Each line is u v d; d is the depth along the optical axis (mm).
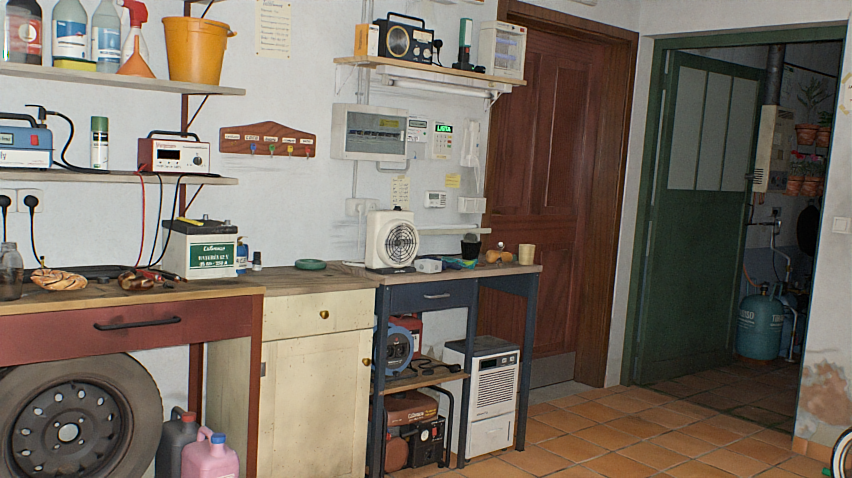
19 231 2340
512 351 3353
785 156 5208
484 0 3406
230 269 2473
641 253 4452
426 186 3400
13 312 1903
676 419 4034
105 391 2425
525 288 3393
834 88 6082
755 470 3417
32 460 2285
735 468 3425
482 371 3236
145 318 2136
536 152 4086
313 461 2686
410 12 3207
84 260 2479
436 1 3260
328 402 2694
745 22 3803
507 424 3392
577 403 4190
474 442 3264
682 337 4809
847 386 3496
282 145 2877
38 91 2321
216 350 2726
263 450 2538
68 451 2364
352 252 3182
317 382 2650
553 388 4430
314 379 2640
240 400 2597
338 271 2904
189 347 2727
